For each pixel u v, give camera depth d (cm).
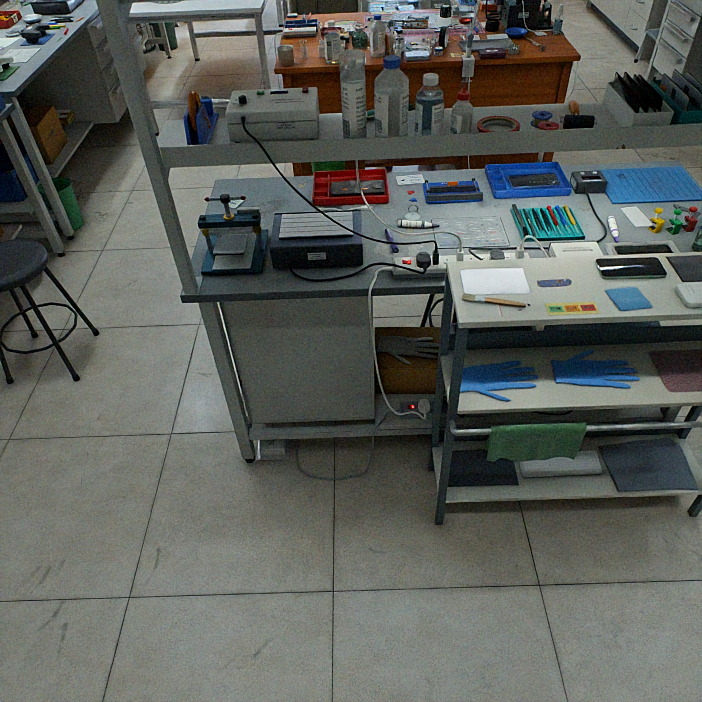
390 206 177.6
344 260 154.7
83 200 342.1
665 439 190.5
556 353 161.9
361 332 170.6
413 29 304.3
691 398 148.9
